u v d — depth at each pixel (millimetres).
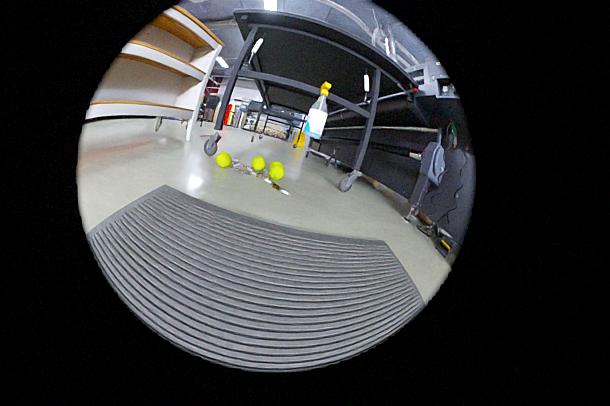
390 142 1069
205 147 710
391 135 1057
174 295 85
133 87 412
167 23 242
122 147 402
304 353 50
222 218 269
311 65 866
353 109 604
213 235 215
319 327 89
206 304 96
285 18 378
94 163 176
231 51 4512
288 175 766
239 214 308
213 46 656
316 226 350
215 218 263
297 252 233
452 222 260
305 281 171
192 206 267
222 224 252
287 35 540
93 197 102
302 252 235
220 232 228
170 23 259
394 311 80
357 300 128
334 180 999
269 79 571
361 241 306
